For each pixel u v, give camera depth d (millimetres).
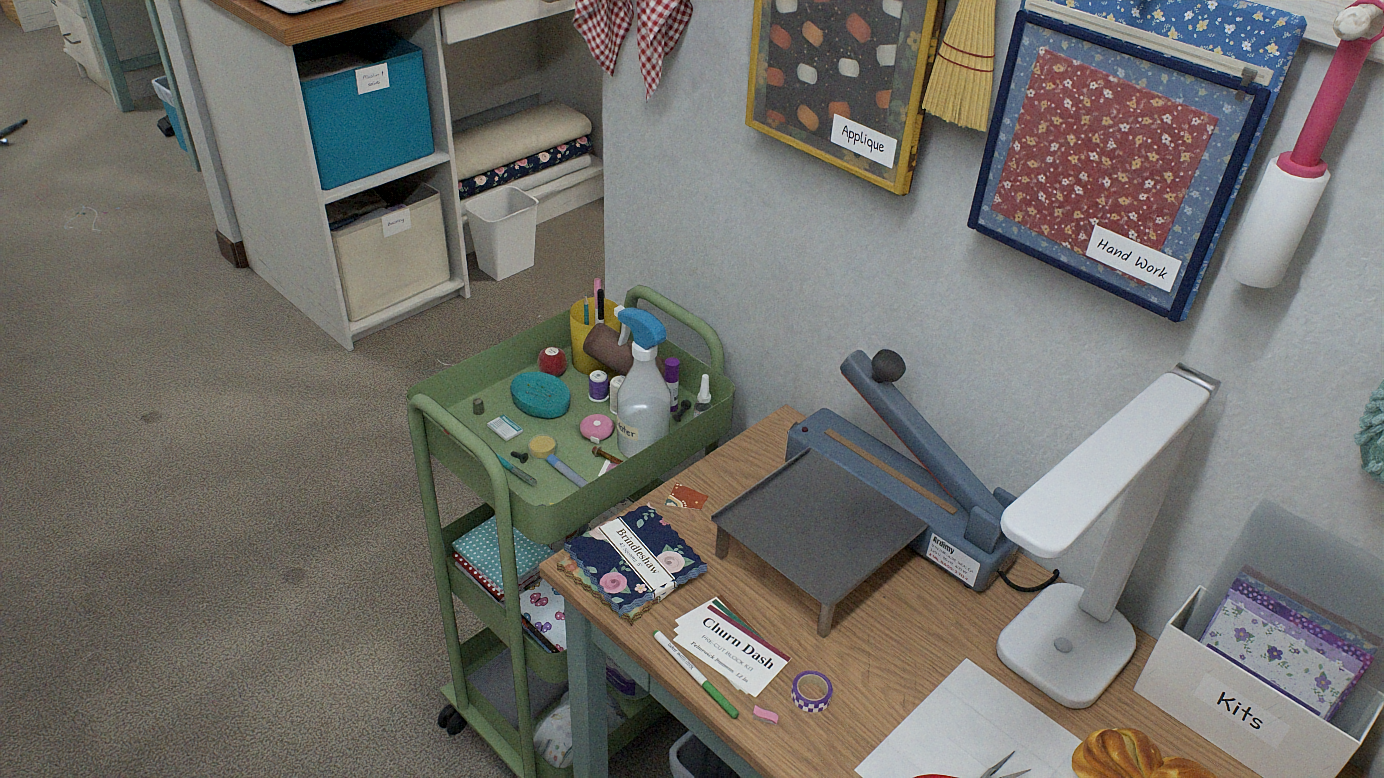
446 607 1739
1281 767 1104
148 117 3919
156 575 2250
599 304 1636
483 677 1951
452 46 3289
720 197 1516
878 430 1487
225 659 2093
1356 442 952
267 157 2695
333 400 2714
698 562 1290
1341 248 947
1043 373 1241
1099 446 946
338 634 2150
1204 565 1194
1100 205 1035
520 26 3436
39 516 2367
